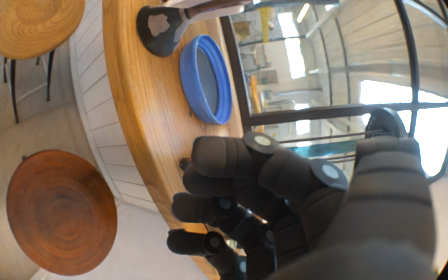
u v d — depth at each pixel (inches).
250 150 2.55
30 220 3.57
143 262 17.63
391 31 33.94
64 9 5.79
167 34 5.61
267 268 2.31
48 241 4.43
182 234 3.16
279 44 232.28
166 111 7.13
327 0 36.47
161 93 6.83
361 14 57.49
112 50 4.72
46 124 19.33
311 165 2.23
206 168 2.46
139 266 16.71
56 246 4.96
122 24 4.29
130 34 4.79
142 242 22.11
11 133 9.46
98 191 11.30
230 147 2.54
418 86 6.51
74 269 5.34
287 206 2.71
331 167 2.21
